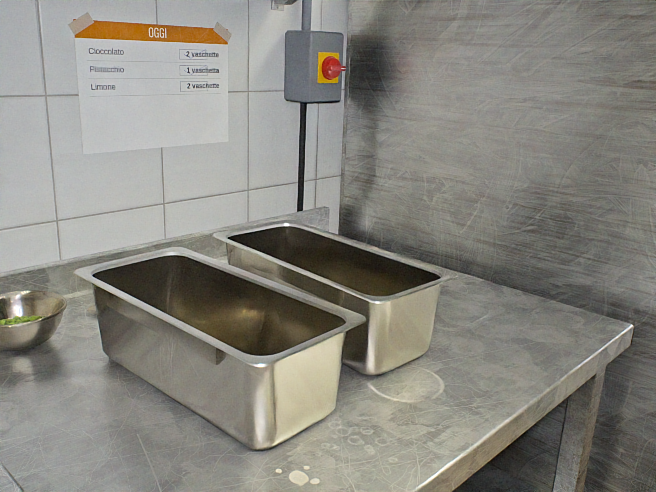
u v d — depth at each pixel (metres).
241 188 1.291
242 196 1.297
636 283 1.043
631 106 0.998
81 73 0.999
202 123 1.184
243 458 0.640
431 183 1.293
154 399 0.741
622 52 0.993
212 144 1.214
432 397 0.768
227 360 0.628
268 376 0.611
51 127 0.987
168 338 0.691
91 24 0.993
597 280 1.088
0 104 0.926
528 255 1.171
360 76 1.373
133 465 0.623
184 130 1.159
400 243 1.380
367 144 1.394
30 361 0.818
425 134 1.282
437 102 1.248
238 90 1.229
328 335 0.647
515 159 1.154
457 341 0.922
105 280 0.832
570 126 1.072
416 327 0.825
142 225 1.144
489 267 1.234
